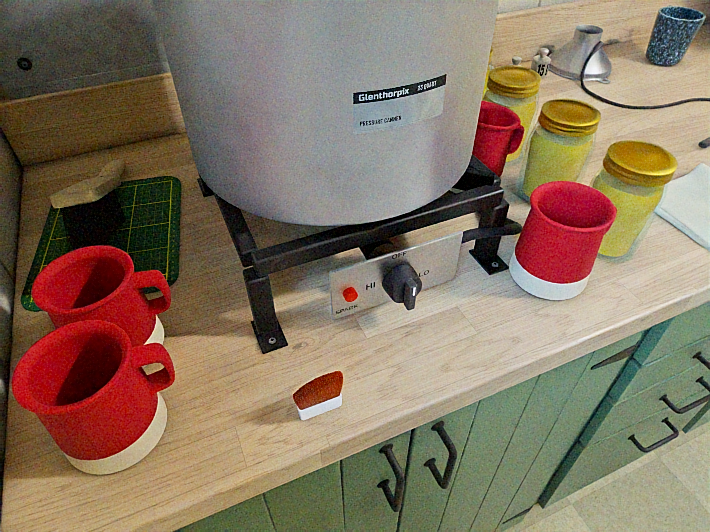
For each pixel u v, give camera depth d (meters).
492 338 0.529
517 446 0.760
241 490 0.431
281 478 0.447
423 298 0.571
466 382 0.491
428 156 0.453
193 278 0.596
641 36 1.128
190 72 0.414
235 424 0.461
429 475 0.681
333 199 0.451
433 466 0.638
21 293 0.580
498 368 0.503
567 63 0.979
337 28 0.348
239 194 0.477
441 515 0.838
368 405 0.474
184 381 0.494
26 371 0.384
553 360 0.528
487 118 0.694
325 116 0.394
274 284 0.588
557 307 0.560
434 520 0.841
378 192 0.453
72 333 0.411
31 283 0.587
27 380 0.381
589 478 1.152
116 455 0.412
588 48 0.965
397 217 0.507
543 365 0.526
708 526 1.246
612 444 1.020
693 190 0.702
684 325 0.712
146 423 0.424
